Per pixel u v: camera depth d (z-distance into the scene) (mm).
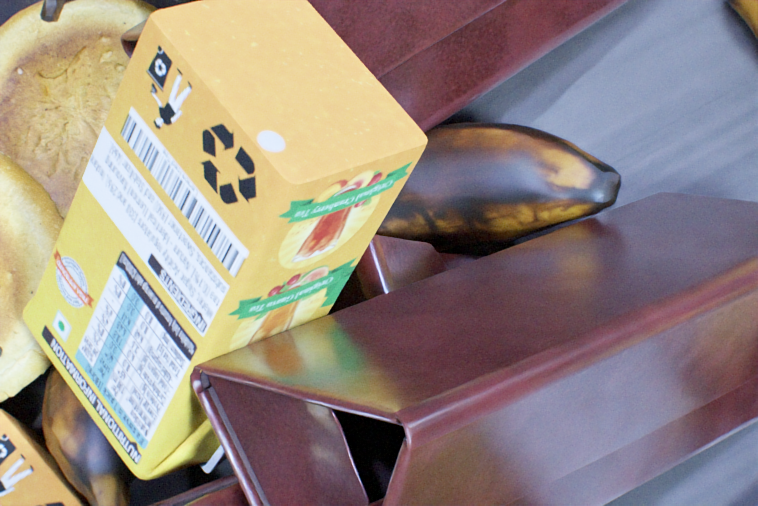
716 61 507
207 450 419
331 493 369
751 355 431
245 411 384
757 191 497
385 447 409
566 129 504
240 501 396
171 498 429
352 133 365
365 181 368
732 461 478
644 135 503
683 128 503
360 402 349
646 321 382
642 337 381
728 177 498
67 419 440
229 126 356
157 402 400
